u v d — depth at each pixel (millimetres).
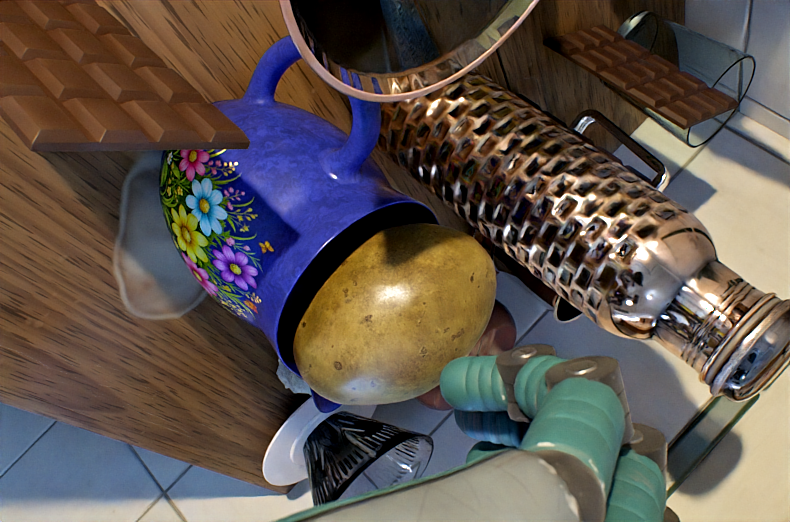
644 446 159
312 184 339
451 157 427
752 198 716
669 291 369
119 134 224
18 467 839
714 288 365
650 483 148
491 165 414
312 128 360
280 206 335
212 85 392
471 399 173
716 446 655
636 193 389
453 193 434
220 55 384
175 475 782
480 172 416
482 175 415
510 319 612
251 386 583
